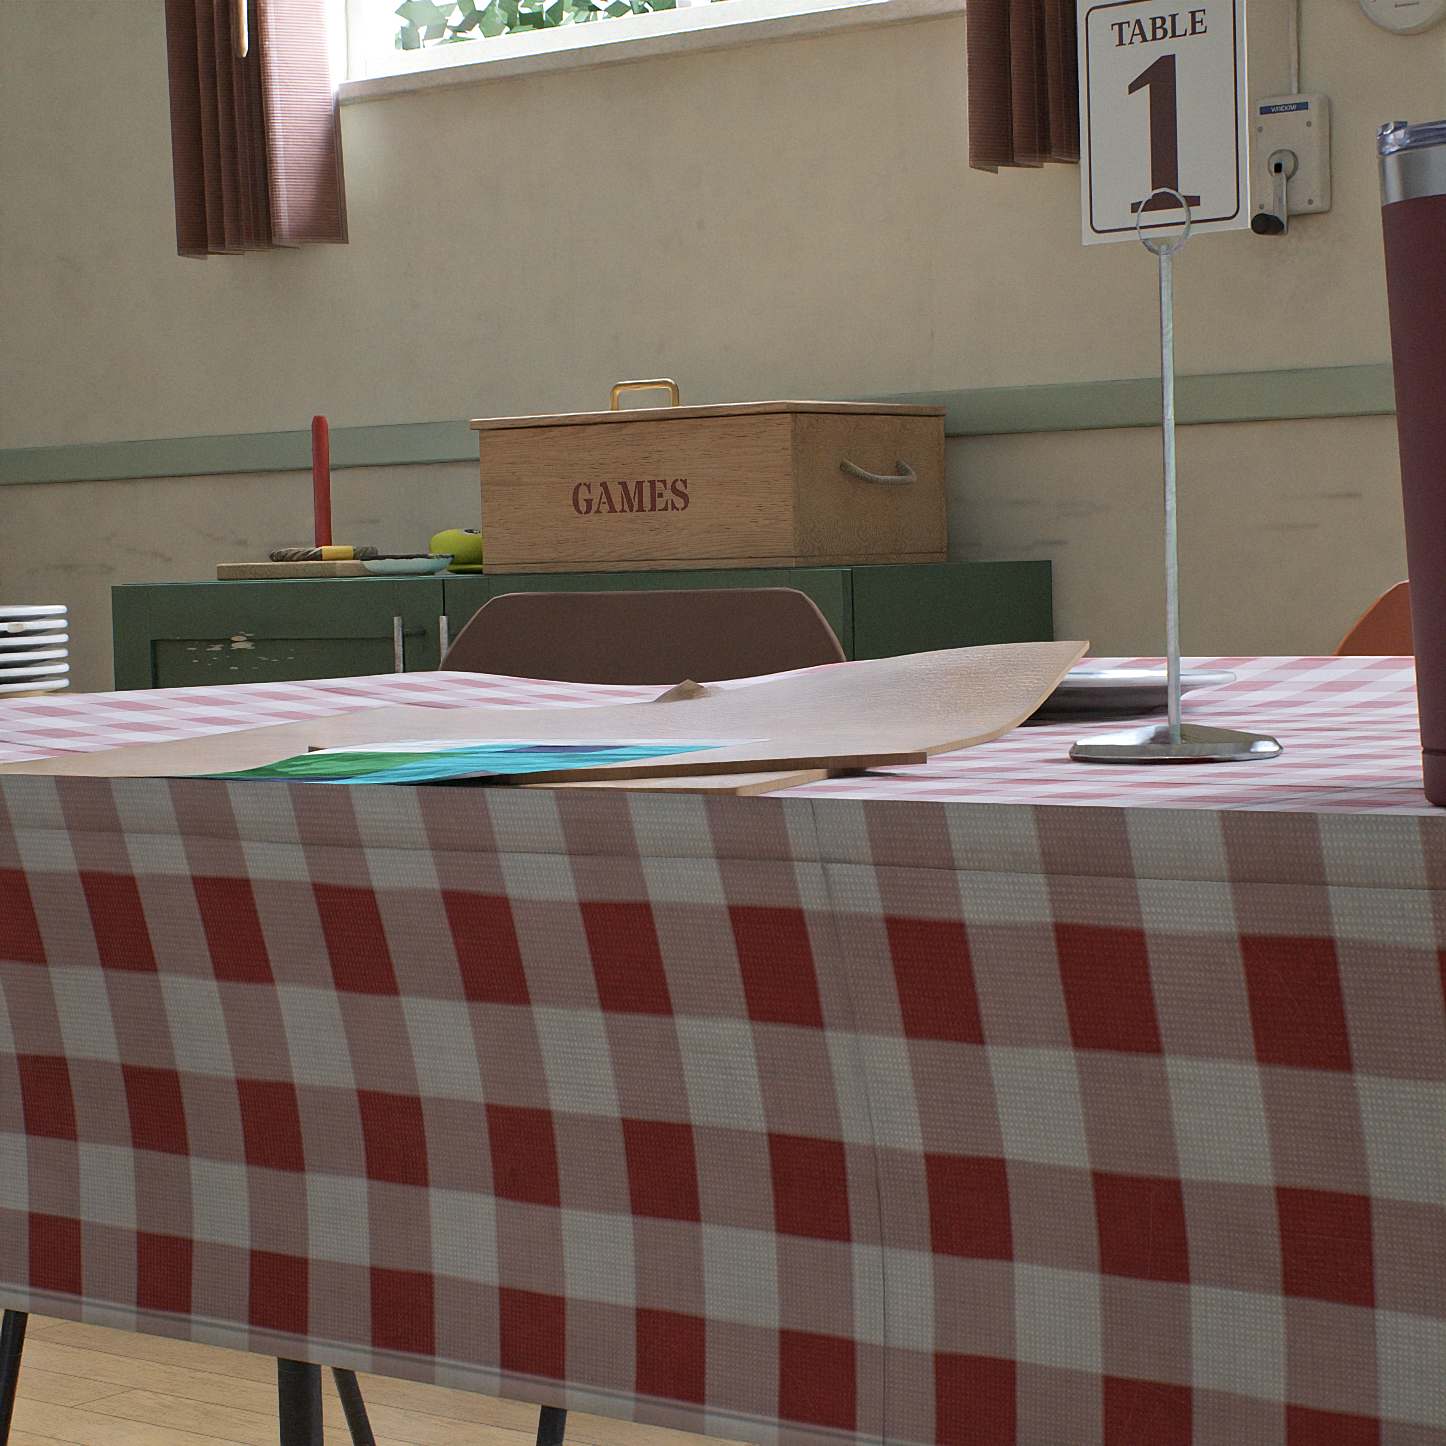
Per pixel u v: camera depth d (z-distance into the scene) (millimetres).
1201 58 1129
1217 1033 722
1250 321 3757
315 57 4517
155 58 4826
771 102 4151
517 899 837
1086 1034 744
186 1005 928
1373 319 3663
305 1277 915
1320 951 700
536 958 840
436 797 842
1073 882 732
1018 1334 771
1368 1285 714
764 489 3699
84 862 935
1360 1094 705
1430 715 906
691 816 793
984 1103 767
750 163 4176
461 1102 871
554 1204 857
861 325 4086
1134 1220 749
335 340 4635
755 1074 807
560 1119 851
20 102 5012
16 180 5027
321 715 1516
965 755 1194
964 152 3980
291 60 4497
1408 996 691
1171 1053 731
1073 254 3895
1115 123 1156
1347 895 691
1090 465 3897
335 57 4535
